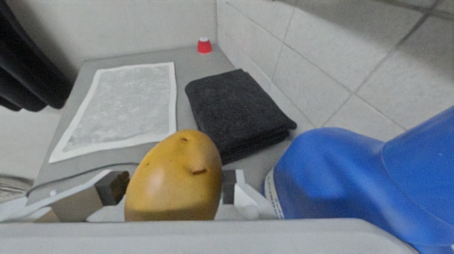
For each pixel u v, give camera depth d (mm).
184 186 80
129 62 614
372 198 90
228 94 350
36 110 612
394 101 184
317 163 129
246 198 76
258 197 73
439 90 150
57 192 289
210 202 88
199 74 574
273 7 330
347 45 215
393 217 83
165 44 677
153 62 620
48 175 319
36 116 714
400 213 82
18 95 554
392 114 190
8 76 526
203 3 611
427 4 142
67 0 476
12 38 481
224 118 303
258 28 403
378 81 194
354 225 51
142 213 77
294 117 369
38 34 510
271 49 377
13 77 538
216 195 93
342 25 214
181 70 588
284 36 324
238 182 85
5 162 844
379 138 211
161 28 625
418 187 71
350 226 51
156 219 76
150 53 667
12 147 790
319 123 302
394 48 172
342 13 210
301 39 285
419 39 153
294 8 282
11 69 472
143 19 581
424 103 162
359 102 222
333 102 261
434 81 151
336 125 268
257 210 65
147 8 561
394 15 164
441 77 147
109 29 567
